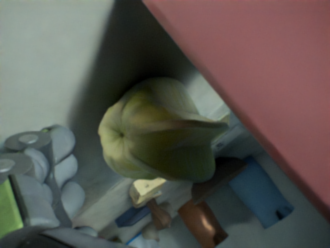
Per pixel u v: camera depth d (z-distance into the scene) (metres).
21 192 0.079
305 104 0.090
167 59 0.195
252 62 0.097
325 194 0.089
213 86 0.106
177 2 0.109
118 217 0.511
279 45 0.092
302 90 0.090
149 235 0.816
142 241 0.869
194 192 0.624
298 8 0.089
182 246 1.173
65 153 0.113
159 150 0.160
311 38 0.088
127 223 0.543
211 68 0.104
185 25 0.108
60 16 0.122
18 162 0.091
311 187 0.091
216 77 0.104
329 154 0.088
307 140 0.090
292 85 0.091
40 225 0.071
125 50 0.162
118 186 0.365
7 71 0.129
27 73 0.135
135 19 0.148
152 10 0.117
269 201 0.925
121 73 0.177
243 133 0.591
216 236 0.967
